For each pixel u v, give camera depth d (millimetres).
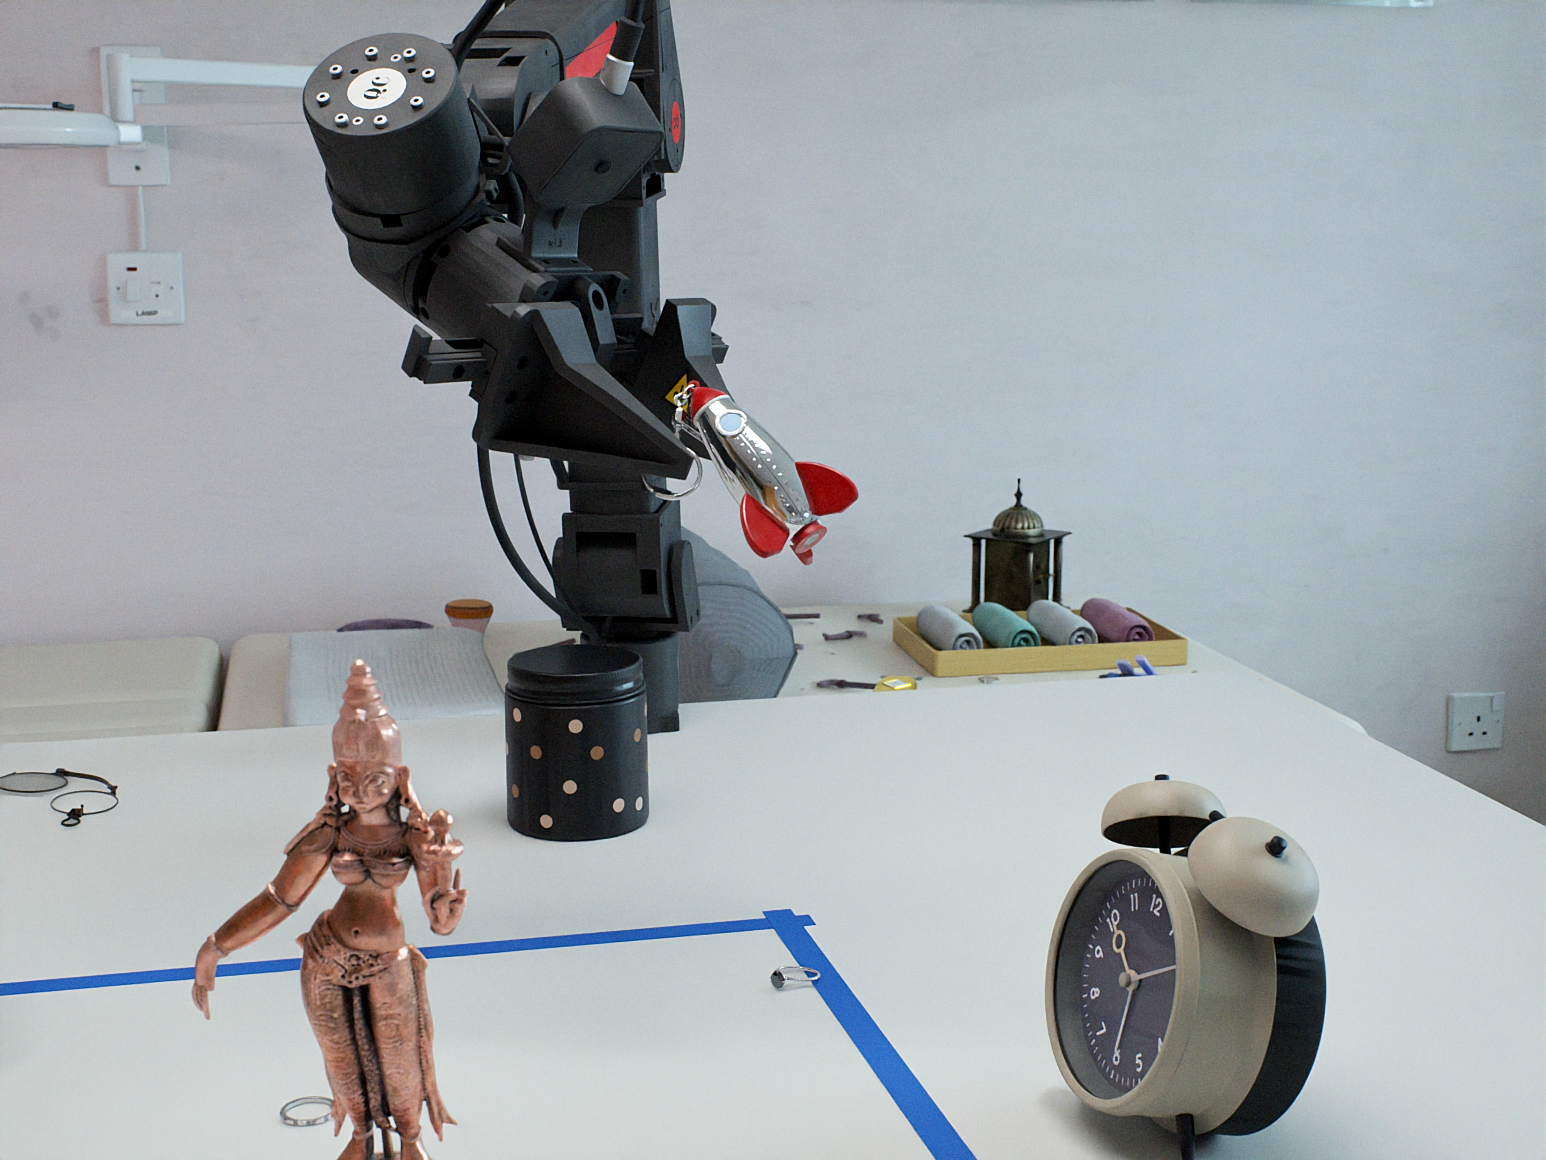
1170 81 2611
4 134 1765
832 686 2165
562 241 804
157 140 2340
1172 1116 677
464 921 909
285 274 2408
